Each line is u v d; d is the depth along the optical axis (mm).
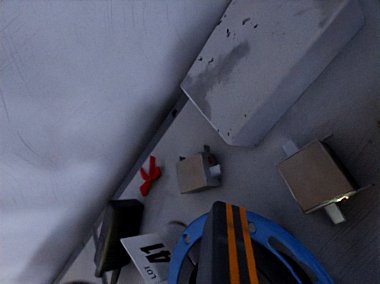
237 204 276
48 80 310
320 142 195
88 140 414
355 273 188
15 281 673
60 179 454
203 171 283
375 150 190
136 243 309
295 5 203
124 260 403
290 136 241
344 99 210
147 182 403
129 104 397
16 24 253
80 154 430
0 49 263
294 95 230
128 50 328
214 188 304
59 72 309
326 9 184
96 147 435
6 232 497
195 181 290
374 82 196
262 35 223
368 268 183
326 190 185
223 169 298
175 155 370
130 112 411
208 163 295
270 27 218
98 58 318
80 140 406
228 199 286
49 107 338
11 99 307
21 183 418
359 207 192
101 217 526
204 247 103
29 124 343
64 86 325
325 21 183
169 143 385
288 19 206
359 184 194
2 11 240
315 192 191
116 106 388
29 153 379
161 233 350
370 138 193
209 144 321
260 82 218
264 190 254
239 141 241
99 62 323
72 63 308
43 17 259
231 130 235
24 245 562
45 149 388
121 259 398
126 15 295
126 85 368
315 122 226
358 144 198
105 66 330
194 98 281
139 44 329
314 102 229
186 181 302
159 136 407
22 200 450
